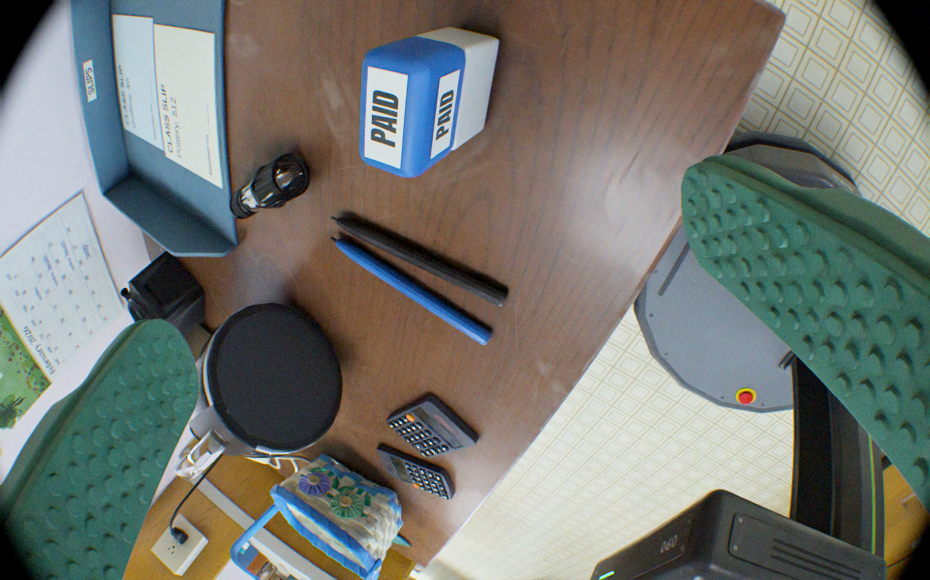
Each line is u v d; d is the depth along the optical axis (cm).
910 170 55.2
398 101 16.0
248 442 34.8
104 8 28.1
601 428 149.2
